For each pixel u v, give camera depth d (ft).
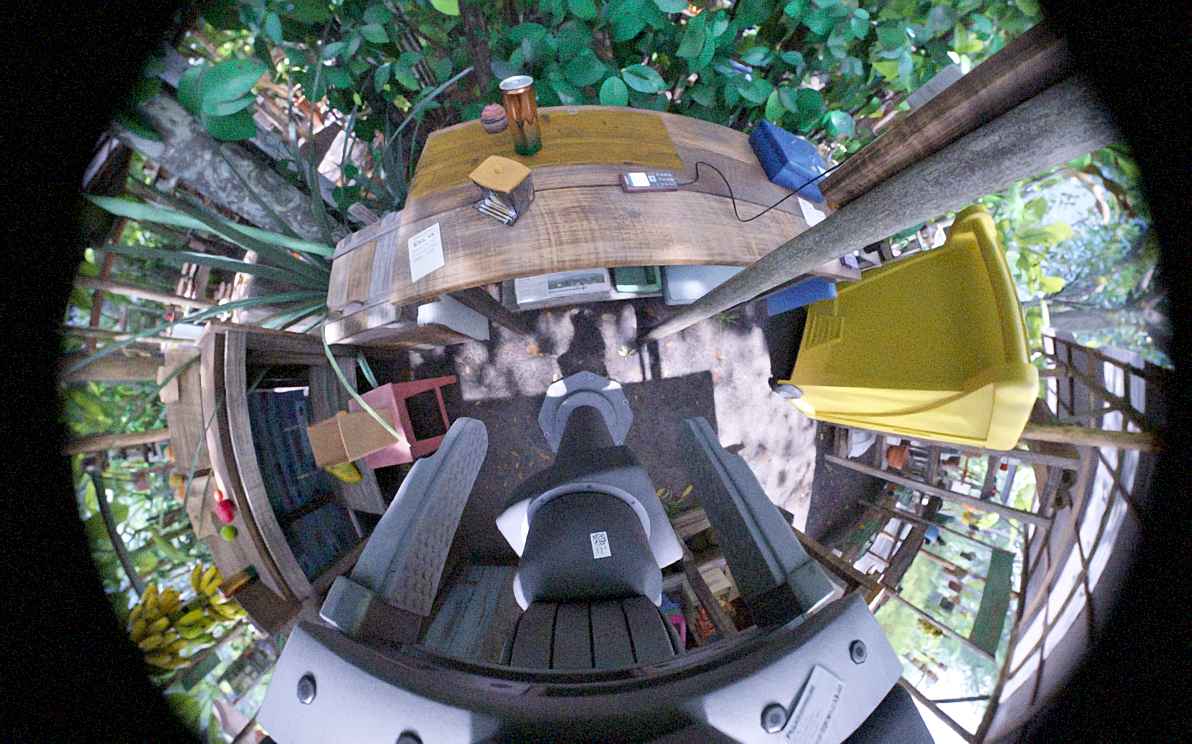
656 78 1.324
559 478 0.827
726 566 2.175
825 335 3.060
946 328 0.940
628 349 3.644
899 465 2.311
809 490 4.276
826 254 0.584
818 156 1.112
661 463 3.679
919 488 1.629
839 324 2.808
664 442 3.698
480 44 0.854
